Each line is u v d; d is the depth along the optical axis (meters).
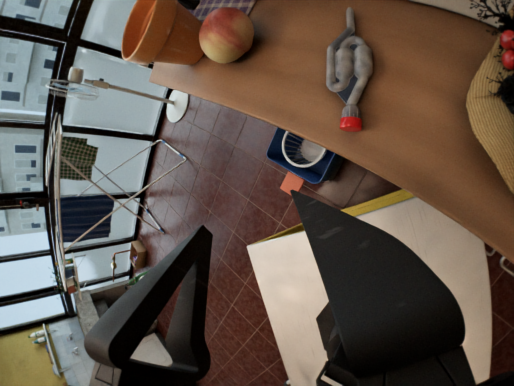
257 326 1.248
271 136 1.117
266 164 1.149
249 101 0.280
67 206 1.154
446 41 0.122
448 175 0.142
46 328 1.773
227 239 1.371
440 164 0.146
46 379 1.275
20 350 1.340
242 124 1.240
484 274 0.197
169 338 0.080
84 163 1.220
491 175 0.115
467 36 0.106
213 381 1.635
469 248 0.217
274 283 0.454
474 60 0.108
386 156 0.179
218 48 0.242
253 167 1.206
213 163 1.418
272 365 1.182
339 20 0.188
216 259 1.453
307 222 0.062
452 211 0.141
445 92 0.134
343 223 0.052
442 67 0.131
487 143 0.079
